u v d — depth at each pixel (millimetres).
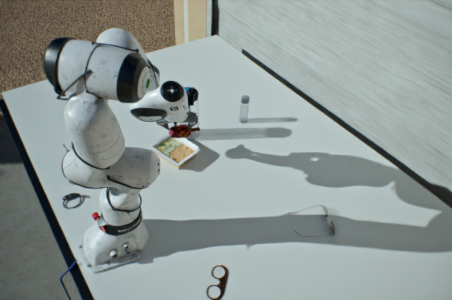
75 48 780
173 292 1161
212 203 1417
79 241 1263
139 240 1222
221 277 1201
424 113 1578
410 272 1246
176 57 2178
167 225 1337
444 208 1453
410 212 1432
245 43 2434
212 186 1478
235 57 2212
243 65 2151
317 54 1951
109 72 771
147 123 1738
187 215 1372
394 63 1611
